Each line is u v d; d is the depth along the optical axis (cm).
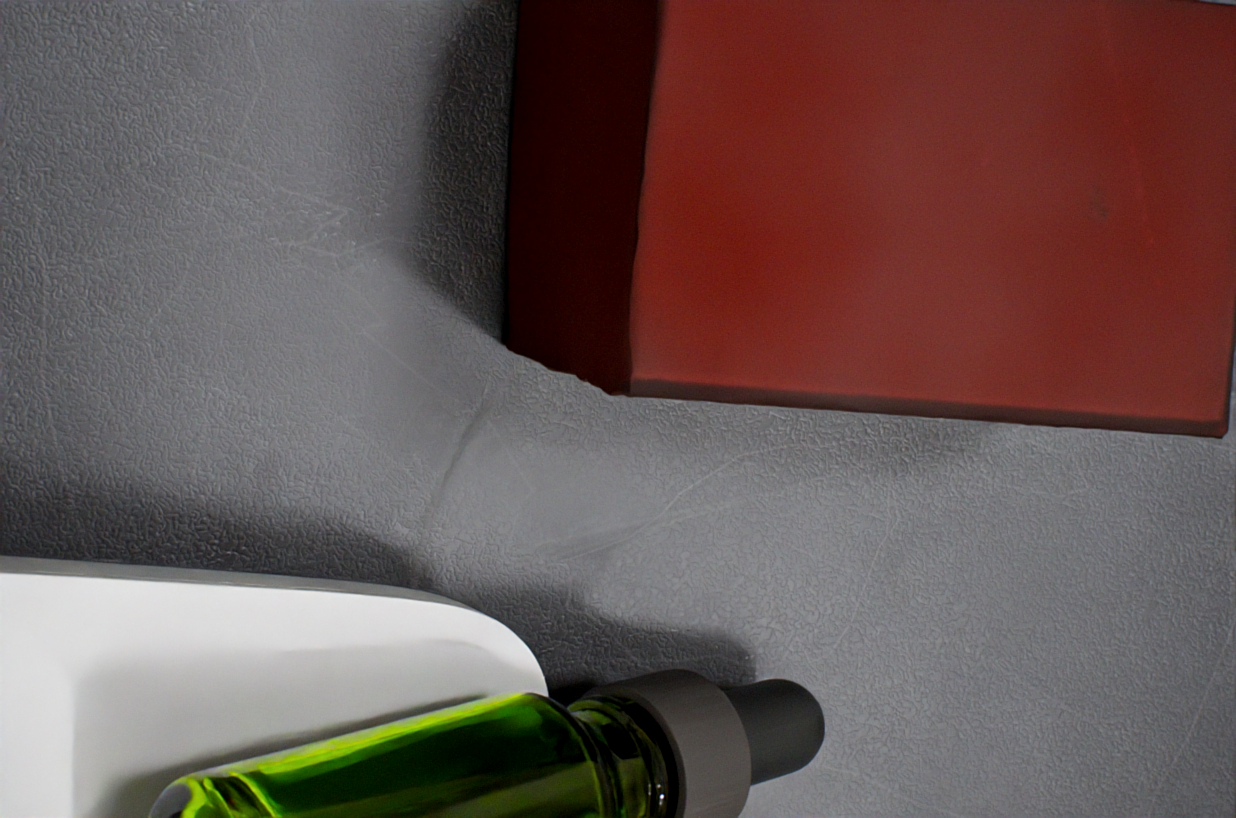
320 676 31.9
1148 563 37.7
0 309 32.7
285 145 33.4
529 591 35.1
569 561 35.2
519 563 35.0
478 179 34.2
